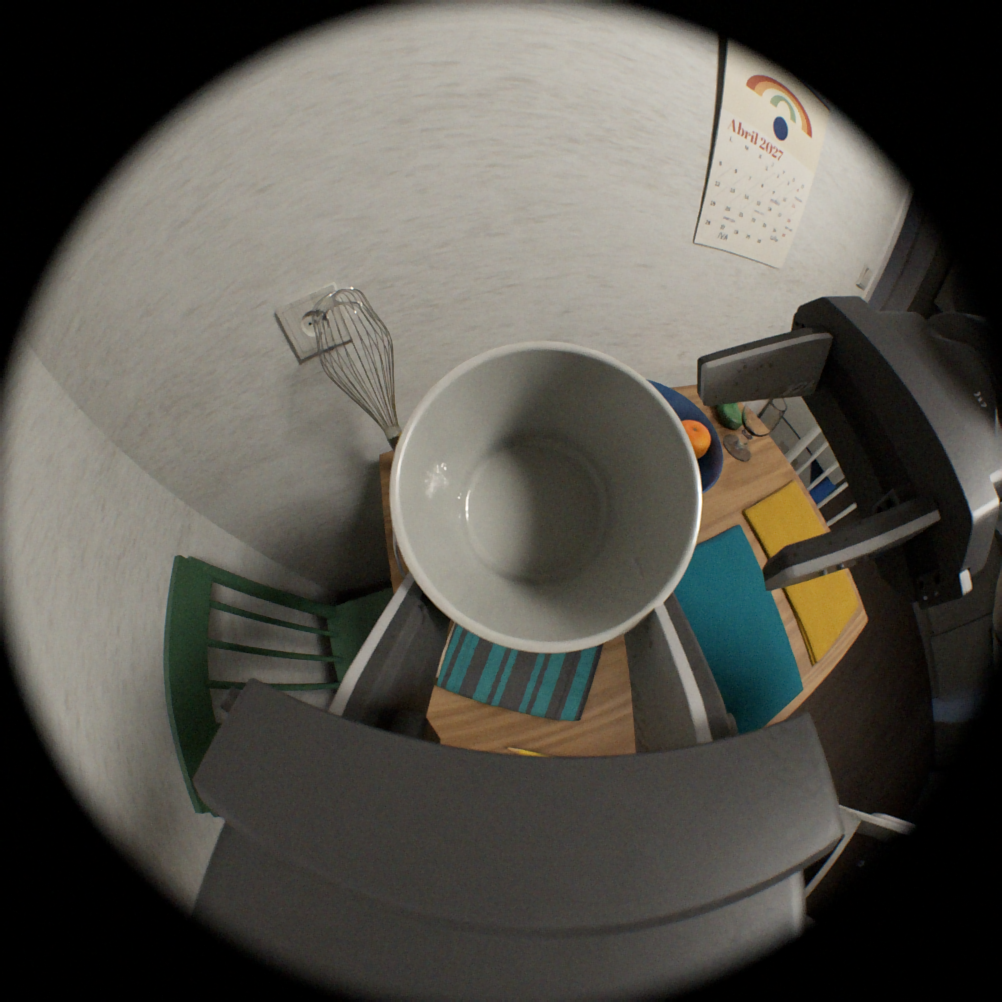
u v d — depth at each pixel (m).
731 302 0.413
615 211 0.261
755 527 0.391
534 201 0.242
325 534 0.712
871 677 0.648
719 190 0.208
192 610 0.276
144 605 0.260
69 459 0.125
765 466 0.456
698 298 0.404
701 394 0.096
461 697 0.317
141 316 0.143
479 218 0.252
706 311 0.431
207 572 0.329
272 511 0.567
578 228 0.282
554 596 0.096
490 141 0.165
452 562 0.087
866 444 0.056
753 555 0.372
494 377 0.082
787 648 0.293
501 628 0.069
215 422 0.338
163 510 0.357
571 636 0.067
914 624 0.659
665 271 0.352
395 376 0.420
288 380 0.350
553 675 0.319
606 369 0.076
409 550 0.068
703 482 0.387
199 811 0.105
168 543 0.358
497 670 0.326
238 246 0.166
